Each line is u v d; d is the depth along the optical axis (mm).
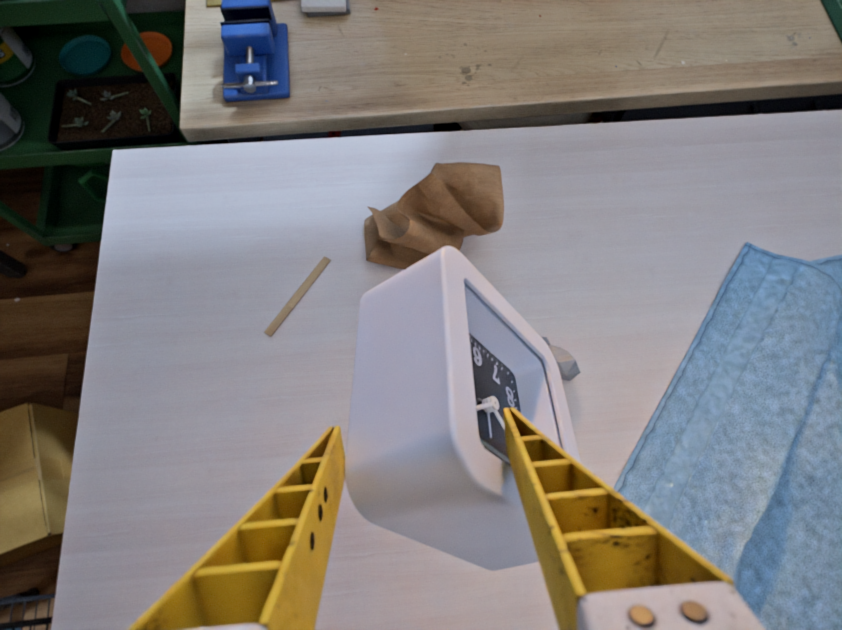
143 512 497
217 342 556
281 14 744
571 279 592
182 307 569
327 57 719
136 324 561
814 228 624
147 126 1080
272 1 752
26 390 1344
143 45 843
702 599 91
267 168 632
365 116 691
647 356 564
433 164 640
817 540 500
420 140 652
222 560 123
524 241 607
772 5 776
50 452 1155
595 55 733
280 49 706
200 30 730
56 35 1192
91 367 543
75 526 492
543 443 156
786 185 644
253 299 574
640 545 110
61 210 1411
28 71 1144
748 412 535
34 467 1099
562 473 141
